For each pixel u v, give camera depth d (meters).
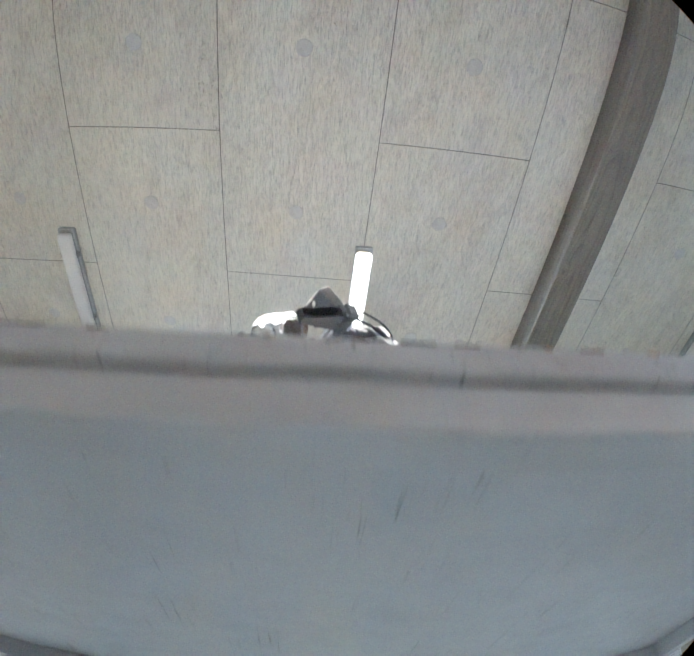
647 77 1.241
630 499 0.304
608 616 0.481
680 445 0.210
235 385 0.218
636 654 0.635
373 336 0.756
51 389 0.207
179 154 1.551
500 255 1.792
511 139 1.505
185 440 0.206
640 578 0.407
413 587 0.392
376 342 0.240
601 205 1.526
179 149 1.540
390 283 1.881
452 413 0.210
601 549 0.355
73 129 1.484
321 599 0.410
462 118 1.467
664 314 1.963
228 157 1.560
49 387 0.208
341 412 0.207
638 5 1.134
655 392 0.233
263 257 1.809
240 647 0.524
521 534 0.330
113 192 1.636
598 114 1.433
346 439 0.204
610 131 1.365
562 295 1.770
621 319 1.985
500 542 0.338
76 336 0.229
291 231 1.737
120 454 0.214
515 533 0.329
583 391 0.229
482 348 0.241
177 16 1.273
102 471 0.282
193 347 0.227
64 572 0.395
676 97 1.367
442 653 0.541
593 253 1.648
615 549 0.356
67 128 1.481
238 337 0.237
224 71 1.381
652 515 0.321
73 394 0.205
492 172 1.582
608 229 1.583
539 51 1.320
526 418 0.210
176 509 0.308
